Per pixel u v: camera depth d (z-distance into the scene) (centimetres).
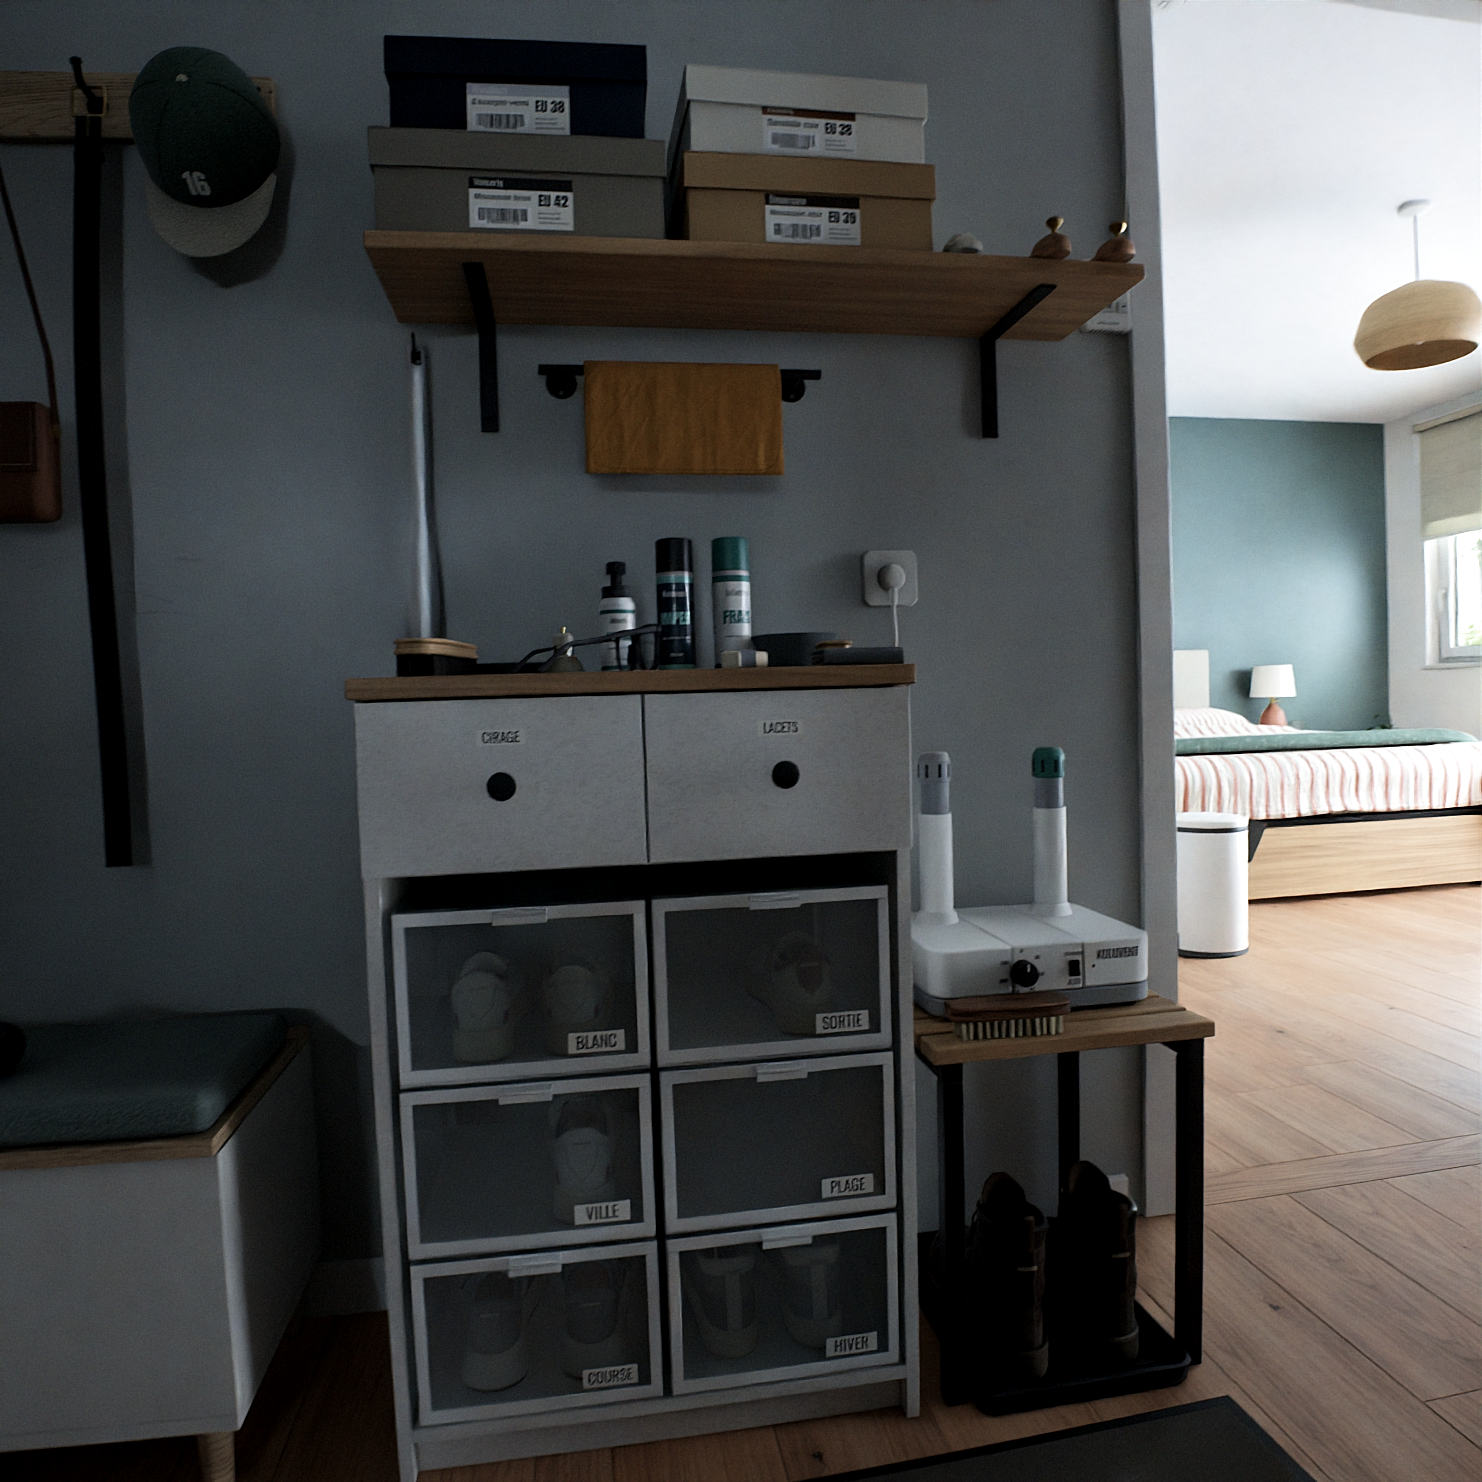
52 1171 97.3
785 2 143.4
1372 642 624.1
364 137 134.7
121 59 129.3
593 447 133.0
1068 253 124.7
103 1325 98.4
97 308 124.9
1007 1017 116.2
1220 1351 123.5
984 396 149.1
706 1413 112.8
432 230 114.2
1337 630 619.7
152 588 132.2
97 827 131.9
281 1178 120.1
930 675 149.8
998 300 134.6
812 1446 110.5
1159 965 156.0
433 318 134.7
